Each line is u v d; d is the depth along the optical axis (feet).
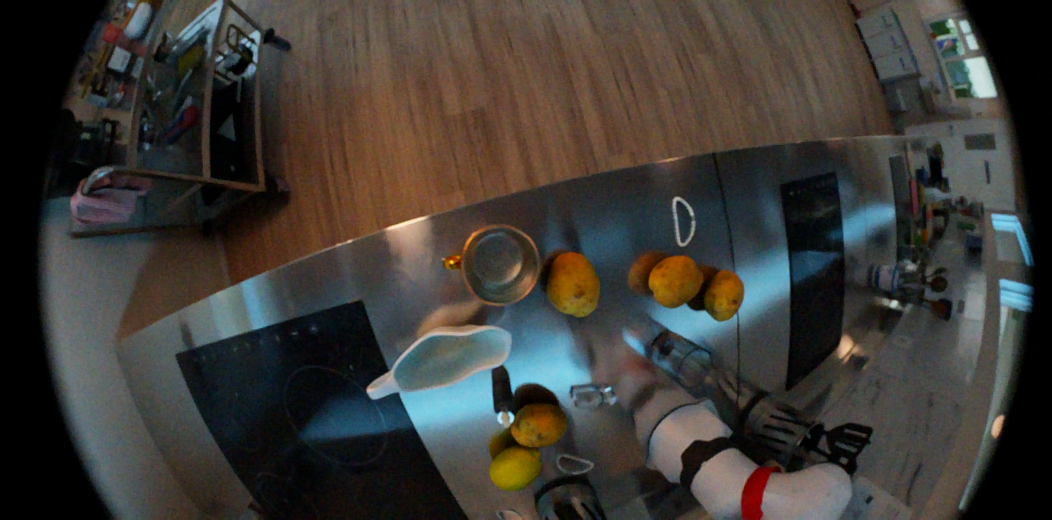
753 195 1.696
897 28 3.312
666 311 1.664
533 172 4.269
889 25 3.598
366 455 1.472
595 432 1.681
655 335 1.668
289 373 1.359
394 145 3.938
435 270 1.458
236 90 2.590
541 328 1.563
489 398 1.561
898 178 2.174
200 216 2.739
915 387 1.143
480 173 4.164
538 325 1.559
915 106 4.640
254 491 1.347
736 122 4.701
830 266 1.900
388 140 3.915
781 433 1.491
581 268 1.348
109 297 0.997
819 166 1.803
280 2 3.153
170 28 2.249
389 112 3.869
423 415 1.517
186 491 1.176
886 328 2.018
